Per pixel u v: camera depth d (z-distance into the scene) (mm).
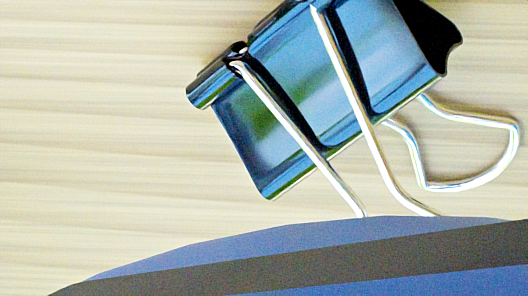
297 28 195
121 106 214
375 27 188
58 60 209
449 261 51
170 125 216
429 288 74
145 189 225
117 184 225
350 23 190
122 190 226
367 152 217
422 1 193
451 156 216
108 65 209
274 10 197
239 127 202
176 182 224
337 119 193
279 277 61
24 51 208
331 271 58
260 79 199
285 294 75
